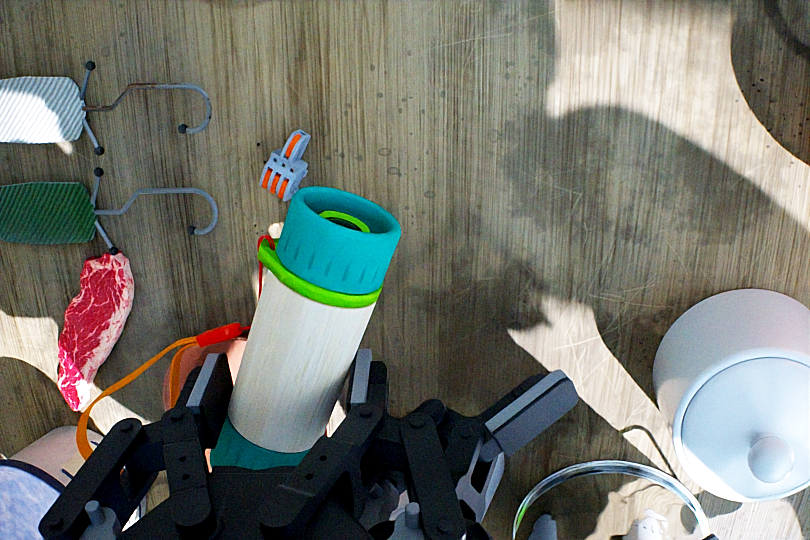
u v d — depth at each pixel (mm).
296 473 218
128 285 452
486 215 369
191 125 397
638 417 392
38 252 473
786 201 317
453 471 265
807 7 276
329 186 388
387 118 362
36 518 489
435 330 407
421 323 408
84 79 392
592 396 395
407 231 386
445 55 339
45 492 471
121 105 404
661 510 372
